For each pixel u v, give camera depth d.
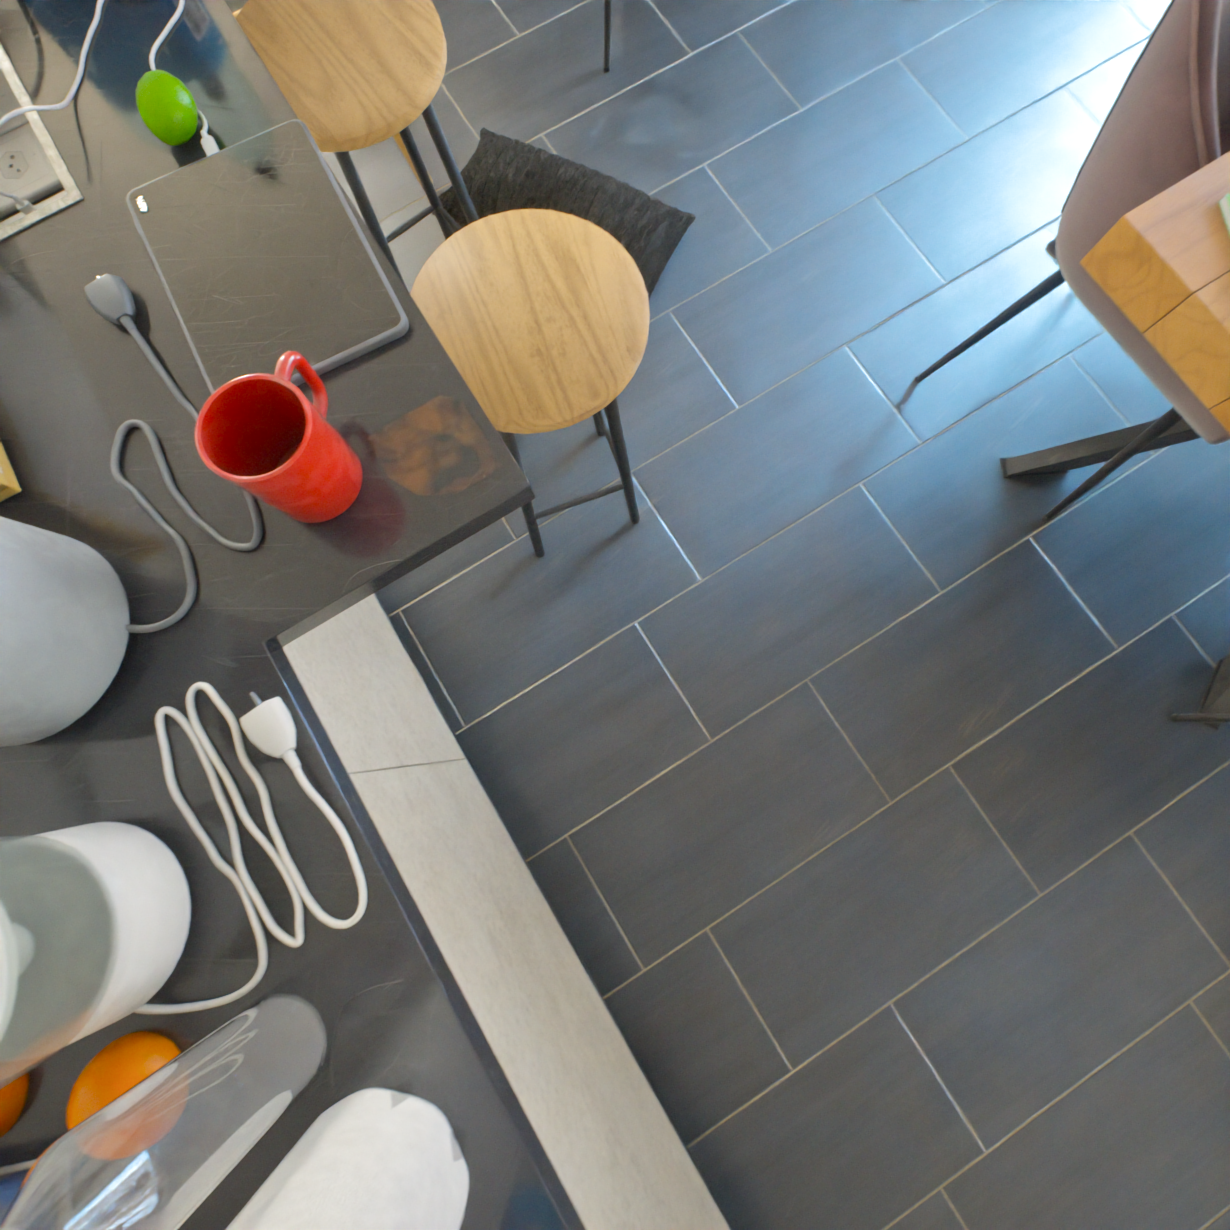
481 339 0.854
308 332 0.556
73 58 0.629
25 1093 0.455
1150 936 1.291
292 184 0.585
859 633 1.416
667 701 1.394
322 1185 0.355
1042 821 1.336
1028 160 1.641
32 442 0.552
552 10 1.755
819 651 1.410
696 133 1.672
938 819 1.340
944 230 1.606
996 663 1.399
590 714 1.391
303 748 0.499
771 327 1.562
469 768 1.213
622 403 1.529
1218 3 0.776
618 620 1.430
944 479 1.481
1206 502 1.462
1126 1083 1.242
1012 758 1.361
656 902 1.317
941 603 1.426
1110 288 0.795
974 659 1.402
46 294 0.579
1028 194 1.622
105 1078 0.430
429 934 0.493
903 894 1.313
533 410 0.833
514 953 0.880
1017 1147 1.224
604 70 1.710
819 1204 1.211
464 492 0.537
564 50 1.728
